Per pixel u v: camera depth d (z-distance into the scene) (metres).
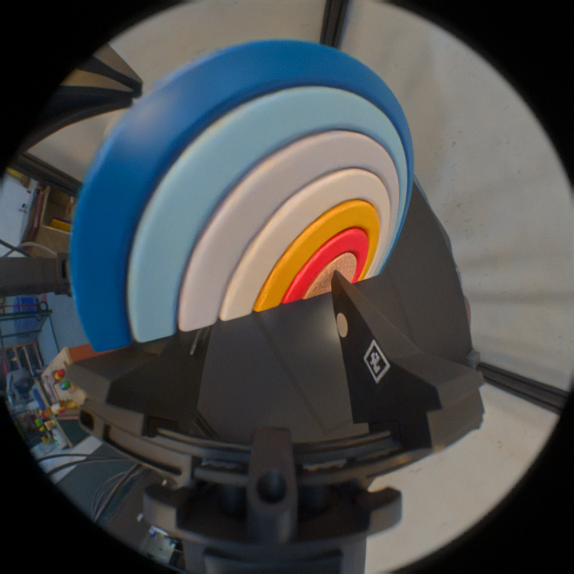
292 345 0.334
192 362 0.069
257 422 0.330
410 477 0.192
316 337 0.335
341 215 0.070
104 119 0.151
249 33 0.122
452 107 0.124
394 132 0.056
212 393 0.329
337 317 0.090
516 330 0.179
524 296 0.151
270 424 0.331
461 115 0.121
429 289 0.342
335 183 0.055
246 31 0.113
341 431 0.333
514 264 0.167
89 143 0.175
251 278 0.058
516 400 0.131
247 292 0.061
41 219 0.424
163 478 0.136
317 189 0.052
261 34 0.131
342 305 0.084
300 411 0.332
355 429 0.334
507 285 0.193
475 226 0.247
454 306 0.343
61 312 1.189
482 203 0.200
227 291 0.056
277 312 0.334
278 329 0.334
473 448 0.142
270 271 0.063
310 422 0.332
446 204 0.294
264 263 0.058
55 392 0.346
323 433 0.332
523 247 0.132
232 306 0.060
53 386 0.353
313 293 0.096
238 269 0.054
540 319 0.108
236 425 0.329
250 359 0.332
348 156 0.050
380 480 0.233
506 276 0.195
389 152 0.065
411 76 0.137
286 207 0.050
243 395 0.331
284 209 0.050
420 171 0.322
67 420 0.435
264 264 0.058
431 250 0.343
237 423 0.329
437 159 0.251
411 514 0.098
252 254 0.052
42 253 0.568
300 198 0.051
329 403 0.334
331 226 0.070
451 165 0.223
